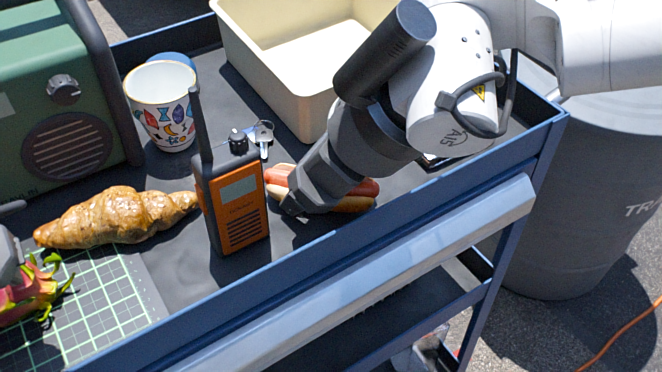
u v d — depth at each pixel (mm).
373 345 917
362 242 619
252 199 570
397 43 410
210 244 626
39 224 643
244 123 755
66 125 612
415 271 658
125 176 691
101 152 658
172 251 620
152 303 575
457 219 673
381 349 860
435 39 431
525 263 1406
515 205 706
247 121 757
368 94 466
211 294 528
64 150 630
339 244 594
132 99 642
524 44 472
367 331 933
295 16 870
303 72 820
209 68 831
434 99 409
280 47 859
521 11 442
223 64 837
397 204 609
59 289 580
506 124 440
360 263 628
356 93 464
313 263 589
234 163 529
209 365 558
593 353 1417
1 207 382
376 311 956
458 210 678
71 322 561
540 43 459
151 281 592
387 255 636
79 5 576
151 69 691
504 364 1395
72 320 563
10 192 630
